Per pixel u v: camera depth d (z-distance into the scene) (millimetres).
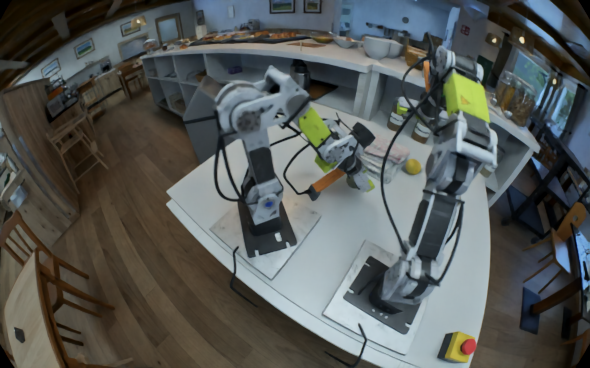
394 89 1147
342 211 566
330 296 401
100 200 1482
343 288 400
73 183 1415
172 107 2556
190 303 978
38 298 209
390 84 1142
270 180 375
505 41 1932
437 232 271
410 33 5553
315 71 1411
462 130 201
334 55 930
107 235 1223
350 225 533
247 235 484
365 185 500
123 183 1660
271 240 477
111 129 2575
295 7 3832
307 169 687
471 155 199
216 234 492
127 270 1053
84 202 1443
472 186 636
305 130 322
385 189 626
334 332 345
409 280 261
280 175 666
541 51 1265
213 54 1453
